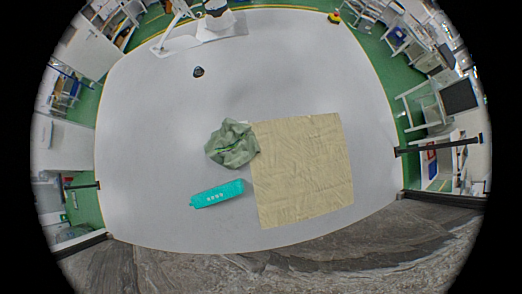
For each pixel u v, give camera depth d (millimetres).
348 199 488
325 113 513
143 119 493
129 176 470
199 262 393
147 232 451
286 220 477
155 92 505
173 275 291
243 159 460
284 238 471
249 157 481
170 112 498
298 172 491
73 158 697
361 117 519
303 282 255
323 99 518
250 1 1394
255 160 491
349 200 487
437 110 911
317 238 465
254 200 481
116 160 472
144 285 196
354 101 524
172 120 496
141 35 1333
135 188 467
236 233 469
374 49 1400
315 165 495
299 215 479
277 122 504
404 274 116
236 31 526
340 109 517
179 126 495
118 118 490
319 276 261
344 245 361
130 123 490
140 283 197
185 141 491
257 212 478
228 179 484
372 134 514
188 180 480
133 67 517
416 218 269
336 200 486
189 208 471
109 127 484
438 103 572
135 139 485
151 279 237
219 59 523
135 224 450
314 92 520
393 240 256
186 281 275
